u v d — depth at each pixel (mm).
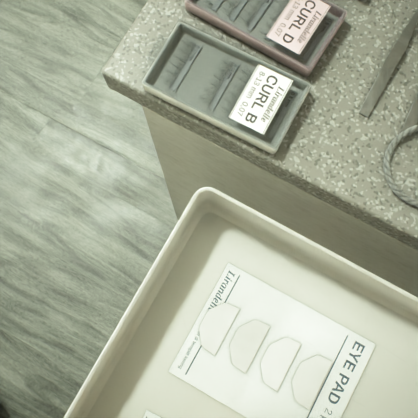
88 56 1278
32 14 1304
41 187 1207
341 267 406
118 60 423
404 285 536
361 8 431
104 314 1143
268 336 418
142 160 1219
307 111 412
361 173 400
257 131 391
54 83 1263
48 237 1181
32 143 1230
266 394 408
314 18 411
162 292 427
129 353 417
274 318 421
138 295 382
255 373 412
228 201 401
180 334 420
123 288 1155
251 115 394
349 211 414
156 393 410
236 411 406
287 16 412
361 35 426
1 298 1153
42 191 1205
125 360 416
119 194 1202
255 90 398
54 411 1100
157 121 463
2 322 1141
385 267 511
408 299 387
